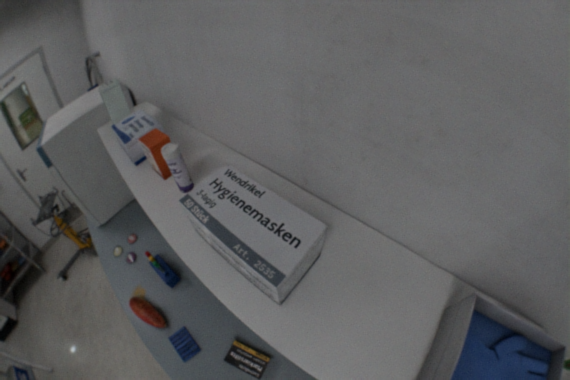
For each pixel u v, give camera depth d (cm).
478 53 12.8
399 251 32.9
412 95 19.9
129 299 72.9
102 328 122.1
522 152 14.3
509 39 9.8
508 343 15.6
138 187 41.5
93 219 90.2
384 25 17.0
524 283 19.7
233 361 59.8
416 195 26.9
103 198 92.3
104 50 86.8
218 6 26.7
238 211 27.6
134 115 51.5
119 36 59.3
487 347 17.0
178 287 80.4
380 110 23.4
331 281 29.7
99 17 65.3
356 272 30.6
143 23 42.6
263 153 44.0
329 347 23.3
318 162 35.5
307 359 22.3
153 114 65.6
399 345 22.8
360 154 29.2
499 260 21.9
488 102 14.7
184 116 58.6
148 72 58.5
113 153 50.5
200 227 28.2
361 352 22.6
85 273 154.0
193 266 30.5
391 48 18.1
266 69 30.0
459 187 21.9
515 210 17.5
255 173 44.8
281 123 35.4
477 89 14.8
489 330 18.6
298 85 28.5
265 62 29.3
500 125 14.9
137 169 45.6
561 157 10.8
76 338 106.2
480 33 11.5
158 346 61.9
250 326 25.1
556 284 14.9
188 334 66.6
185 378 55.2
